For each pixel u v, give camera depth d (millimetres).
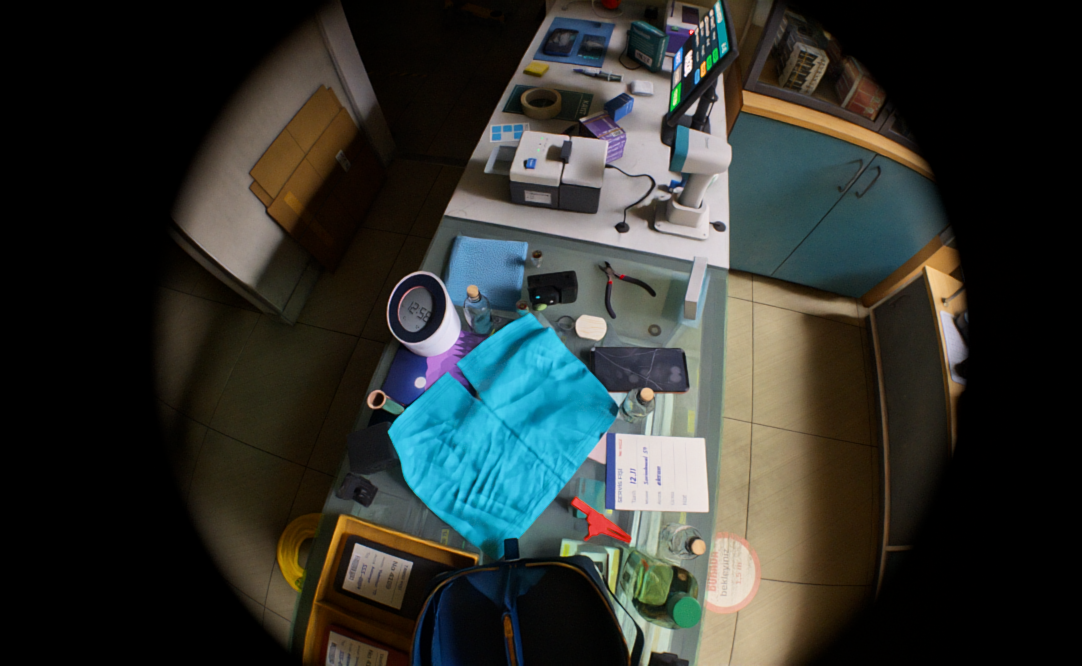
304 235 1518
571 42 916
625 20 1006
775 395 1520
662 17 1026
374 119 1809
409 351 563
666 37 804
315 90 1402
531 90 799
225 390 1493
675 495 479
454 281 608
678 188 645
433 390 537
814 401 1508
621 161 739
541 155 632
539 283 556
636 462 496
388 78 2431
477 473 494
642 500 476
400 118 2228
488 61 2499
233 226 1202
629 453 501
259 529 1269
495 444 510
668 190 701
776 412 1490
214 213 1102
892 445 1304
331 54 1392
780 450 1426
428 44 2627
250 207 1258
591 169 619
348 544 443
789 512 1329
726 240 661
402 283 520
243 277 1302
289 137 1334
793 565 1249
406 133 2162
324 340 1599
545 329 558
